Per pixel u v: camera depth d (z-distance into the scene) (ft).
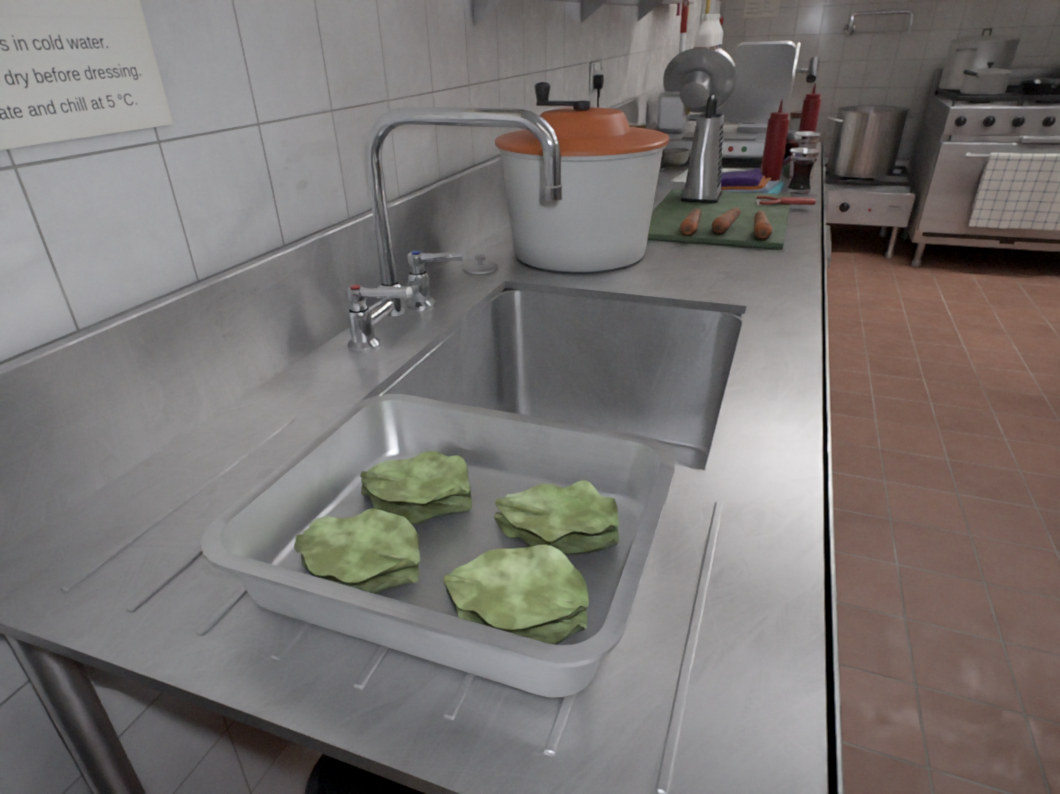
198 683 1.545
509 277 3.999
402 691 1.510
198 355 2.508
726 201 5.387
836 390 8.763
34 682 2.024
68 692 2.073
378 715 1.459
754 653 1.580
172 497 2.165
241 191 2.651
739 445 2.353
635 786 1.313
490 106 4.626
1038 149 11.307
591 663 1.418
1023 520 6.449
